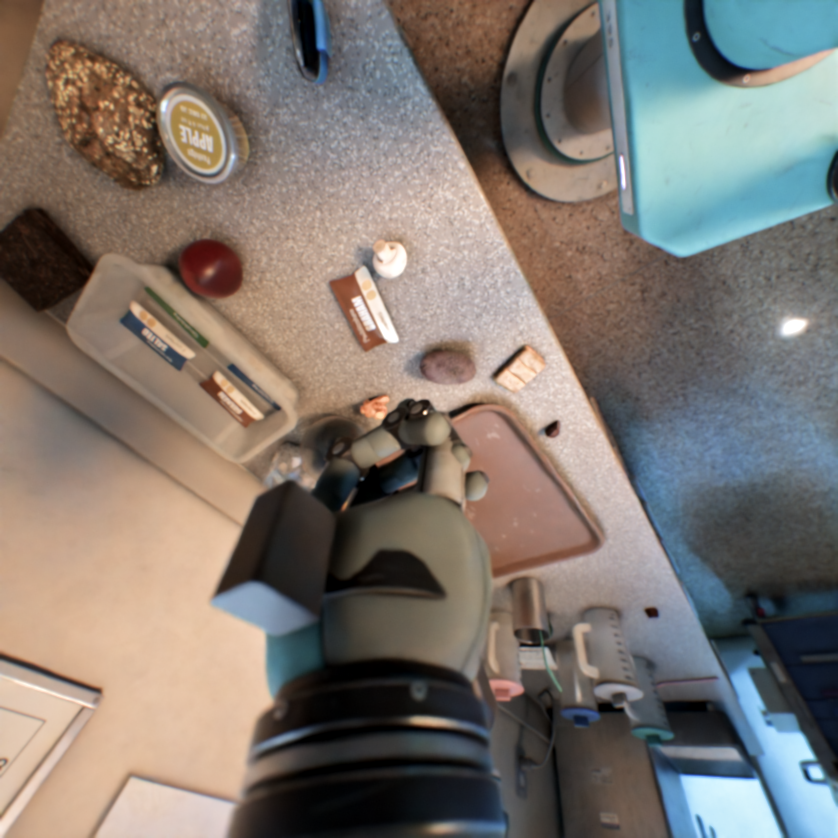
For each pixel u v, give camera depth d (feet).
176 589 1.868
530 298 1.435
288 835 0.189
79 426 1.795
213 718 1.789
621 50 1.021
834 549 6.095
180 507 2.033
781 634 6.522
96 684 1.508
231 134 1.119
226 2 1.040
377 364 1.735
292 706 0.241
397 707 0.232
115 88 1.138
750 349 4.239
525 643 3.468
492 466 2.034
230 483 2.277
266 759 0.228
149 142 1.245
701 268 3.794
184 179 1.350
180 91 1.069
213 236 1.467
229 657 1.948
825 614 6.374
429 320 1.556
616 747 3.785
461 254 1.371
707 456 5.286
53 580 1.521
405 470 0.514
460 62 3.096
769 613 7.552
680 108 1.049
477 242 1.337
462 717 0.250
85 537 1.655
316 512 0.318
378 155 1.215
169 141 1.154
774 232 3.511
